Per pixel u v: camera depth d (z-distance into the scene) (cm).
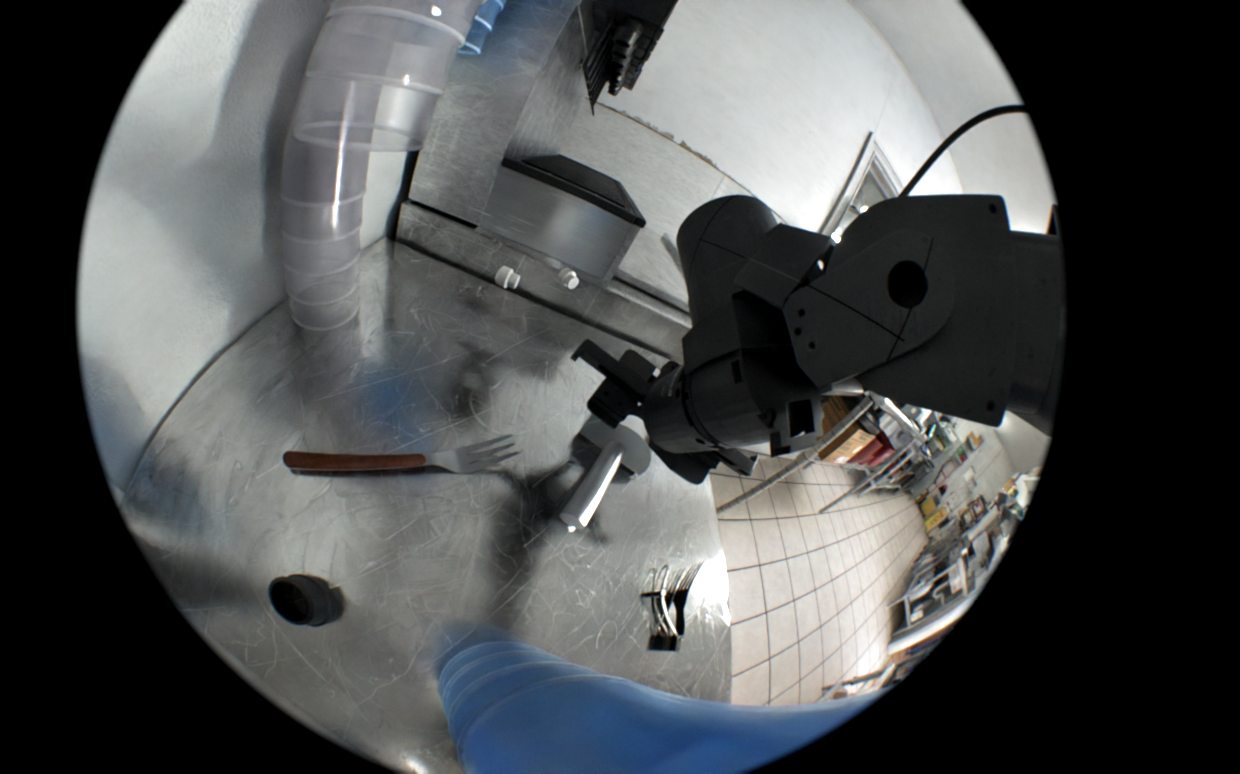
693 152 83.2
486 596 12.8
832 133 67.0
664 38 62.8
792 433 8.6
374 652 5.4
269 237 17.9
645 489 26.0
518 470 22.9
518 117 33.8
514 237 43.3
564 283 35.9
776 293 8.0
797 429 8.7
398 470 17.9
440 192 40.1
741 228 11.3
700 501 26.7
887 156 61.2
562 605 13.9
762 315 9.6
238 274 14.8
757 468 155.9
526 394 30.5
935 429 159.0
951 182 49.1
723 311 10.5
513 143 37.9
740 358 9.3
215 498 5.6
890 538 111.3
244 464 9.6
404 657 6.2
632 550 19.8
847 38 40.1
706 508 26.0
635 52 41.0
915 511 165.8
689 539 22.1
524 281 45.0
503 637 10.4
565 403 31.8
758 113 71.3
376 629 7.1
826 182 78.0
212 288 11.6
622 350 45.3
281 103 11.6
